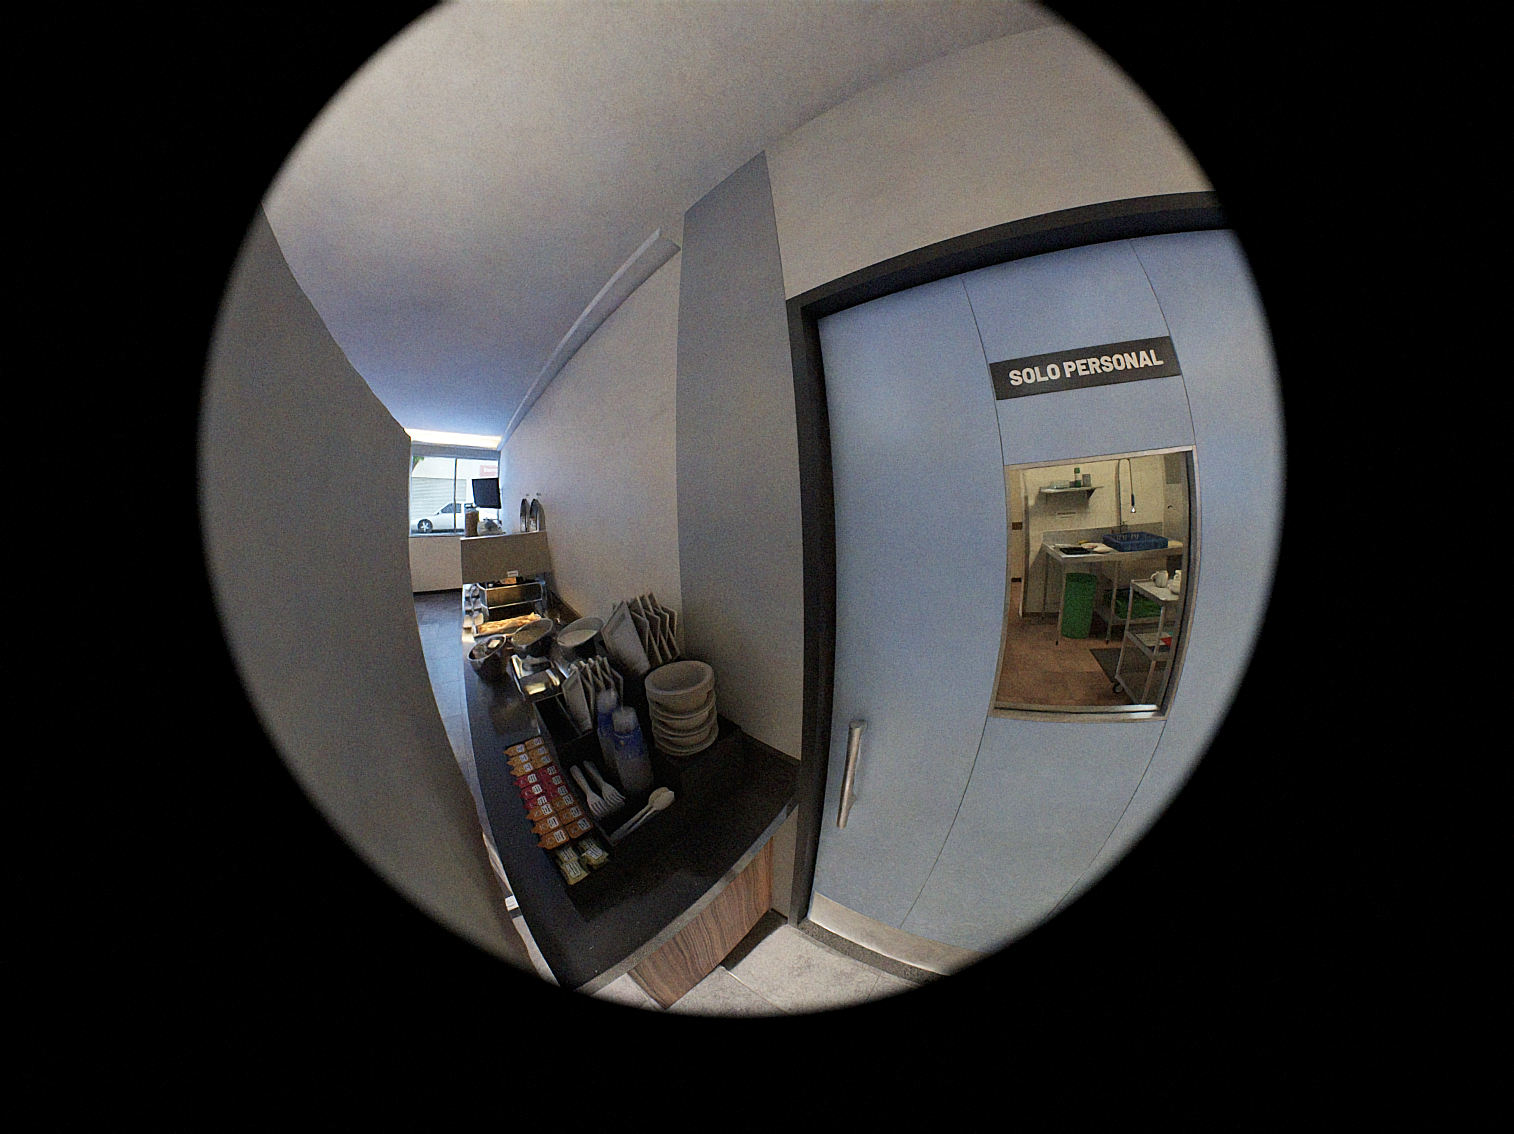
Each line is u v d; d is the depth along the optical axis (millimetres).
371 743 112
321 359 113
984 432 392
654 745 485
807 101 495
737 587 639
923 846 307
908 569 461
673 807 359
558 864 214
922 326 460
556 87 371
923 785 357
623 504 1012
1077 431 292
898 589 468
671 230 962
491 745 483
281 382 68
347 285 646
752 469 631
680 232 916
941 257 383
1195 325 135
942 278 435
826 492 565
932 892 240
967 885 204
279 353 61
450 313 1168
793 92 471
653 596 737
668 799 375
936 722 378
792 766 481
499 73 273
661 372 897
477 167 510
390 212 485
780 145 625
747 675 603
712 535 700
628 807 345
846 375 560
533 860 223
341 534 167
